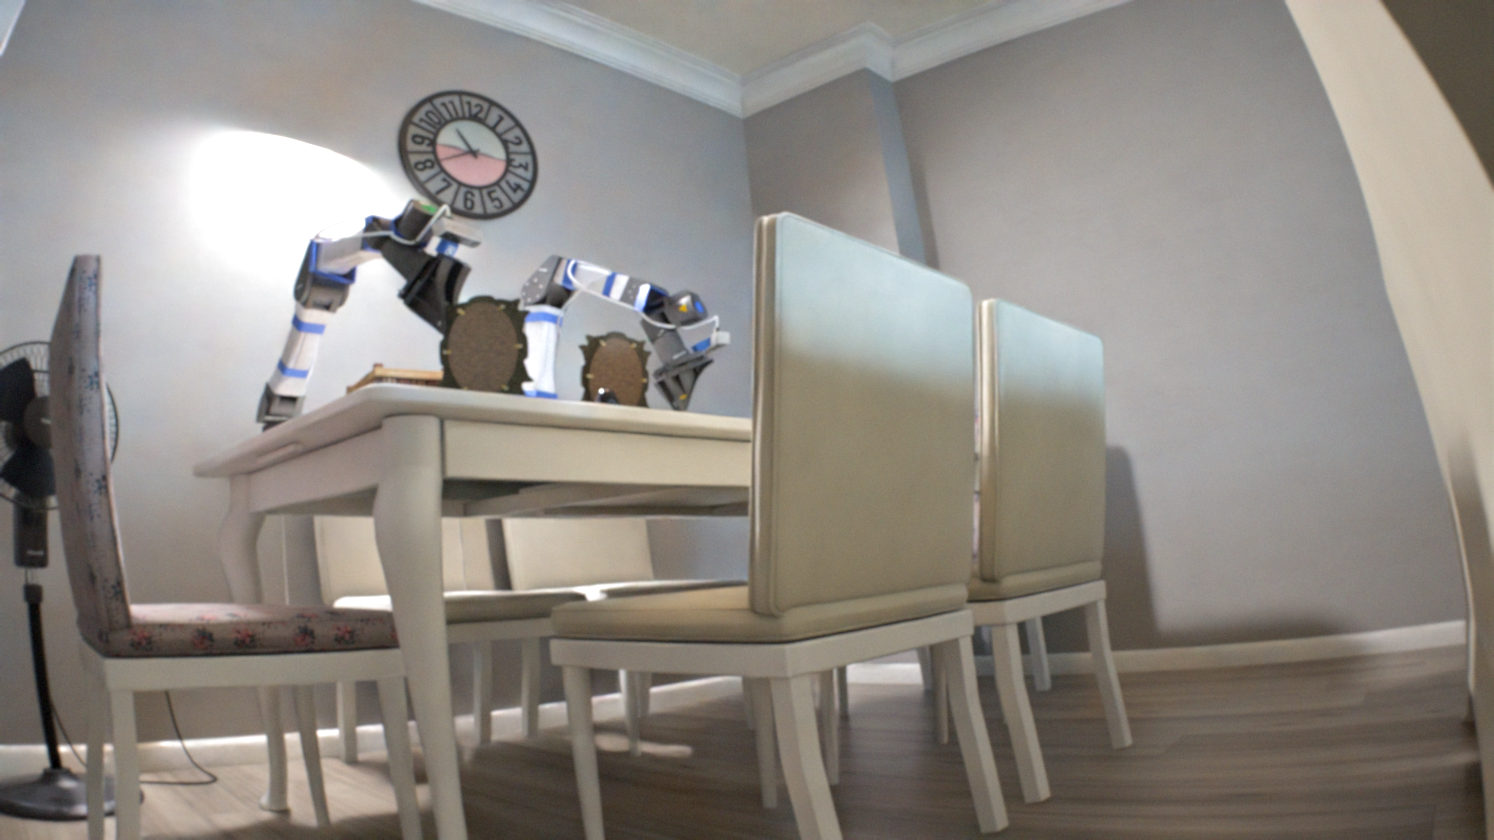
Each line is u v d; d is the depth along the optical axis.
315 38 2.313
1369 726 1.398
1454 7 0.183
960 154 3.230
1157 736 1.729
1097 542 1.767
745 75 3.577
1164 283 2.692
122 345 1.842
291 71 2.250
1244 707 1.838
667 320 1.722
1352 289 2.253
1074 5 2.861
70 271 0.922
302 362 1.576
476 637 1.829
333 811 1.510
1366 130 0.463
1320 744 1.372
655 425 1.330
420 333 2.490
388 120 2.488
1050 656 2.867
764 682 1.588
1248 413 2.487
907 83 3.399
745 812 1.533
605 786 1.783
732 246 3.541
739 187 3.641
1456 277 0.342
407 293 1.303
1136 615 2.688
